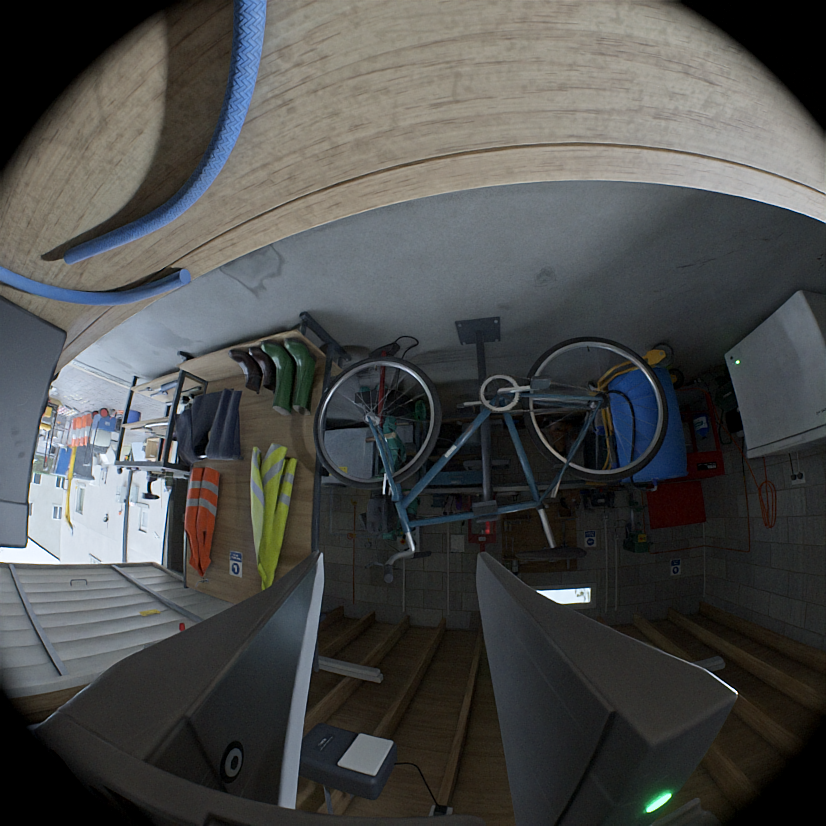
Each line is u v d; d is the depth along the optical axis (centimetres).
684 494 272.0
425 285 136.8
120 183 7.1
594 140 7.5
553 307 149.1
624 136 7.0
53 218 6.7
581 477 114.6
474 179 10.1
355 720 143.8
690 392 252.8
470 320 163.9
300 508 159.5
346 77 5.8
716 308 126.7
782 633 118.1
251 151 7.9
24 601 74.3
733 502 214.0
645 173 8.3
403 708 155.1
